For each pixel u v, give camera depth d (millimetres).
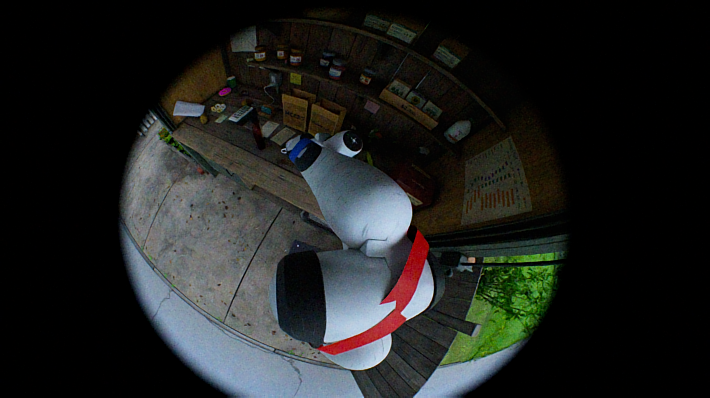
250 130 716
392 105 558
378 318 114
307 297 103
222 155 645
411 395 488
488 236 304
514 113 289
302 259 132
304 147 275
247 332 1101
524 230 202
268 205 1473
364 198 139
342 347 123
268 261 1357
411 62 405
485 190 398
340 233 158
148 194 1007
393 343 1073
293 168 734
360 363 127
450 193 586
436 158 845
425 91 519
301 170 259
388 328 119
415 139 835
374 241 148
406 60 405
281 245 1425
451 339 664
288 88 777
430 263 161
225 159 647
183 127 587
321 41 408
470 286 820
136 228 856
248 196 1434
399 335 1093
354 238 151
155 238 975
